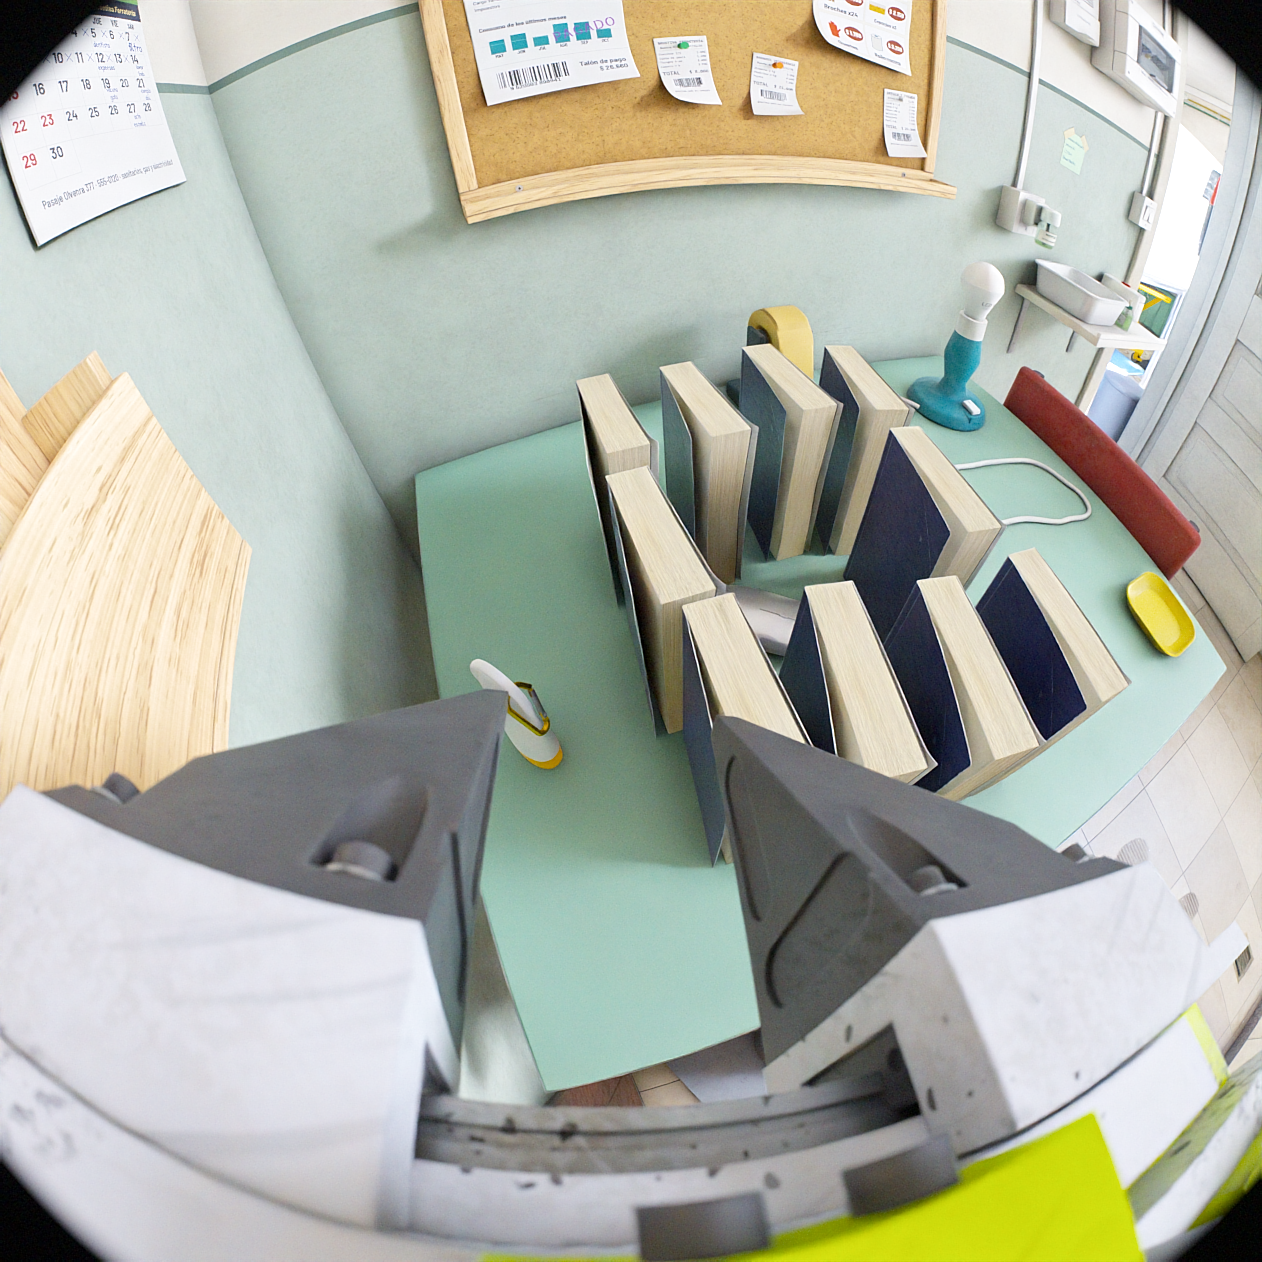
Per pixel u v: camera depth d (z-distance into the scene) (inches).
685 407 15.13
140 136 4.51
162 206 6.73
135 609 4.46
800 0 9.98
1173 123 10.71
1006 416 25.57
